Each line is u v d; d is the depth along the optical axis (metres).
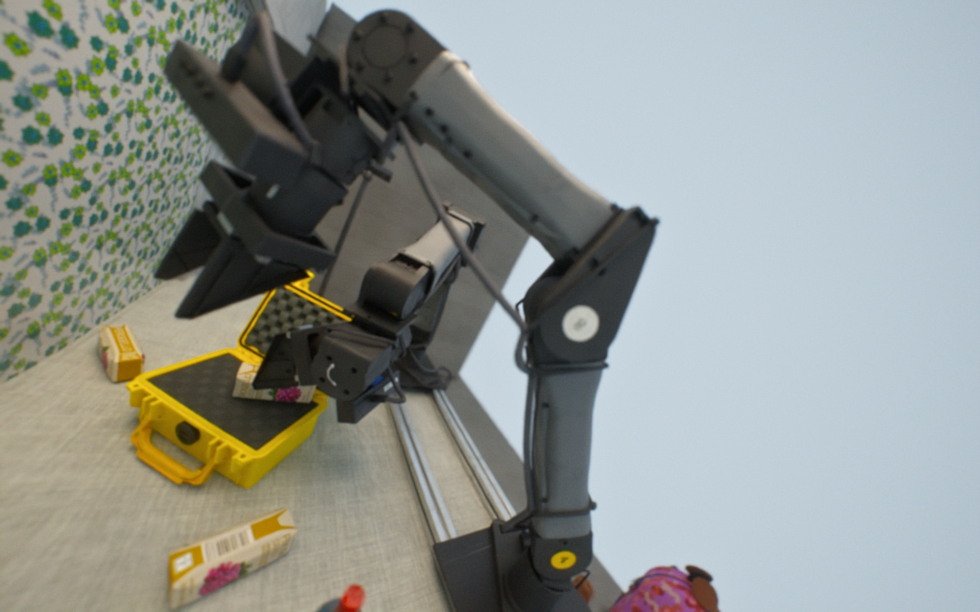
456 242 0.181
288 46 0.164
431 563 0.324
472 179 0.218
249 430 0.306
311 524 0.299
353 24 1.202
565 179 0.187
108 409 0.279
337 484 0.363
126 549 0.193
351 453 0.424
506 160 0.184
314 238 0.231
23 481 0.193
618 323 0.191
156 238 0.470
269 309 0.433
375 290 0.294
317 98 0.188
